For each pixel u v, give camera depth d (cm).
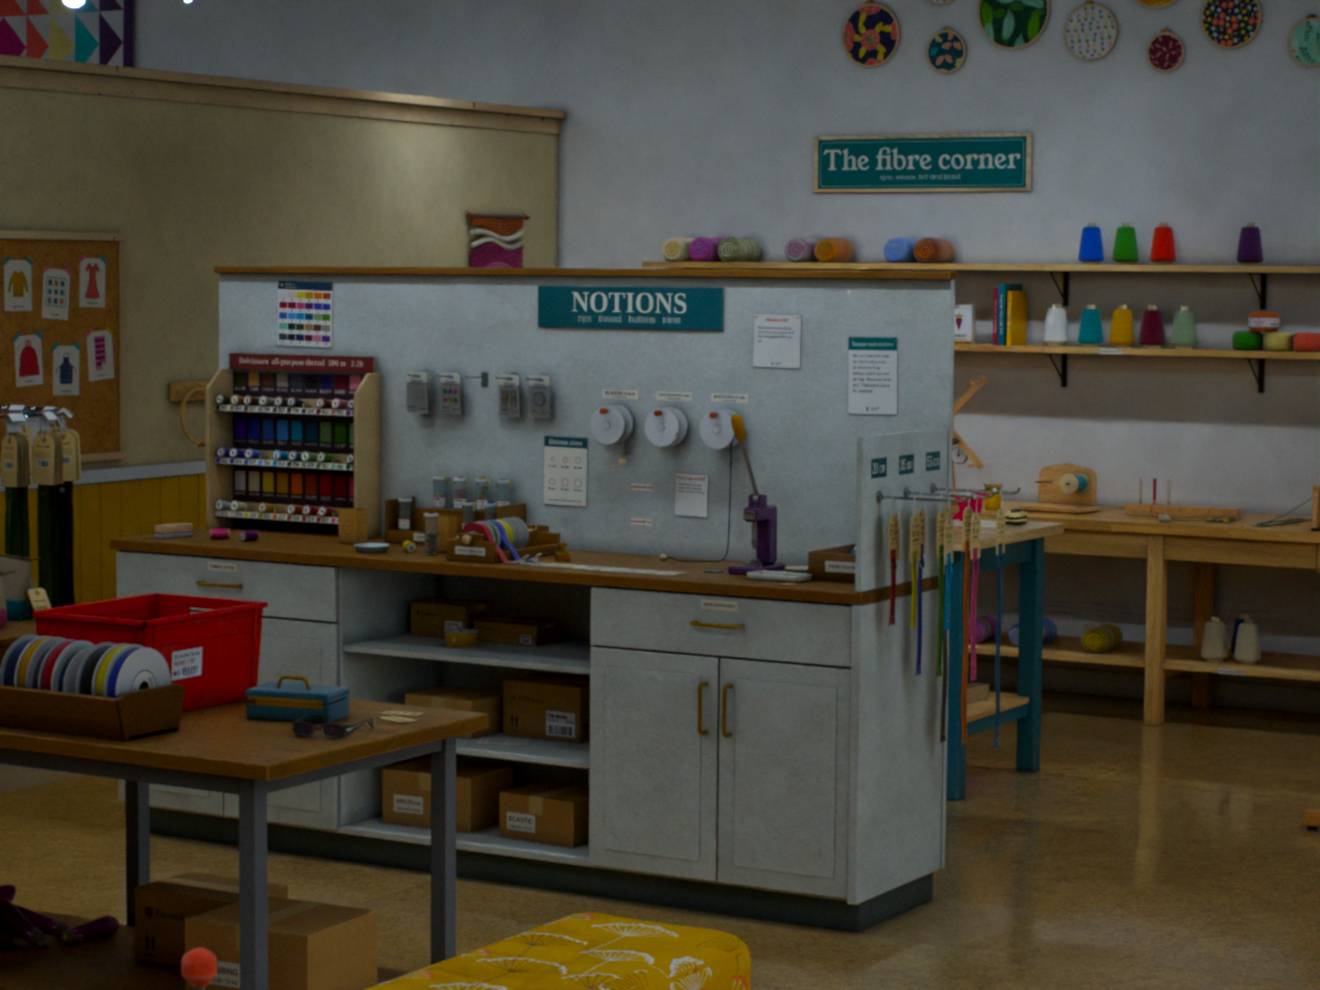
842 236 1194.8
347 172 1128.3
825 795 724.7
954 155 1164.5
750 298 784.9
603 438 803.9
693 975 246.4
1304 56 1087.1
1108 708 1113.2
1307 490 1099.2
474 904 758.6
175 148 1036.4
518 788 799.4
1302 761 993.9
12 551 663.8
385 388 850.4
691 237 1232.2
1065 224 1143.2
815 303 774.7
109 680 552.5
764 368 784.1
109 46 1388.6
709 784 742.3
